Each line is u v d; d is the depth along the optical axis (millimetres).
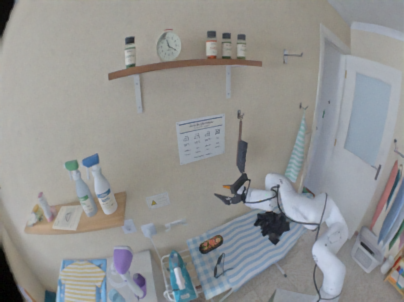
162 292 708
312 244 1597
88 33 353
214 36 523
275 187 591
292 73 919
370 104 1143
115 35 424
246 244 850
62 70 327
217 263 721
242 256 782
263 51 765
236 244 853
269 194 602
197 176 818
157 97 597
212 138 786
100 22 367
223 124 791
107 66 448
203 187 861
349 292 870
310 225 410
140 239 762
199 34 590
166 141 677
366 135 1250
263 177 1096
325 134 1993
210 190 893
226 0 583
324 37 982
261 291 1218
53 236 410
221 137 810
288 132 1079
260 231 925
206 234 915
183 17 533
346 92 1435
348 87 1392
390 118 892
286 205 532
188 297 527
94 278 493
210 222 986
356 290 838
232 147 869
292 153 1138
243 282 654
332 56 1619
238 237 896
